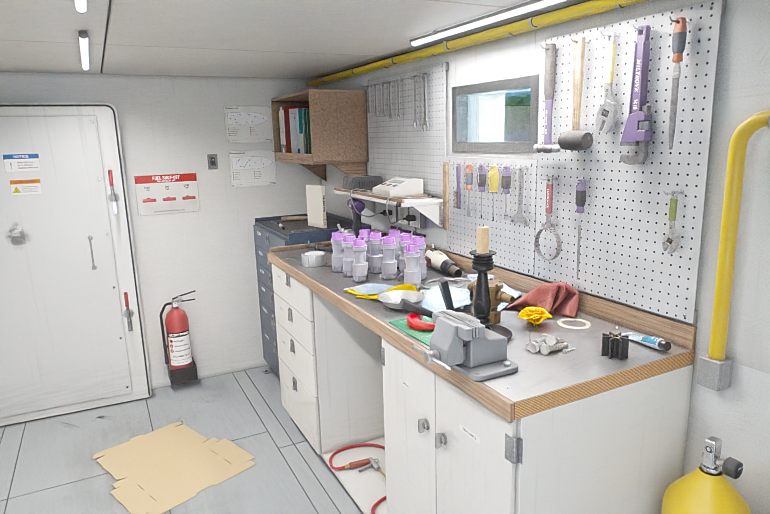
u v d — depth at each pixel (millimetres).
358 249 2120
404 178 2489
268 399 3208
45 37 1920
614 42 1475
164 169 3207
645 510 1446
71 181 2887
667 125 1399
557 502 1284
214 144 3307
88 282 3005
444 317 1325
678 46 1308
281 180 3528
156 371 3383
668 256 1440
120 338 3117
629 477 1391
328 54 2492
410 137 2531
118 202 3006
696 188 1351
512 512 1238
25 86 2843
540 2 1518
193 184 3289
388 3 1557
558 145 1701
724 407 1373
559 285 1688
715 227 1339
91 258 2990
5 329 2883
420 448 1582
